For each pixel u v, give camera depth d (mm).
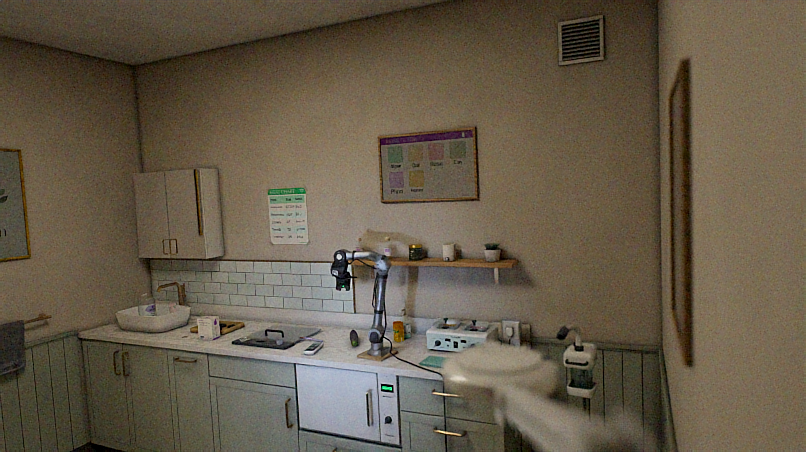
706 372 822
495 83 2714
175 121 3674
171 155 3717
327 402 2612
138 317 3298
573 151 2580
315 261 3264
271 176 3364
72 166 3372
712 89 707
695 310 971
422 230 2954
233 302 3576
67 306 3329
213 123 3530
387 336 2962
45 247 3211
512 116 2691
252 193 3440
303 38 3178
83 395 3416
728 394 617
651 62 2406
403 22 2899
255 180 3421
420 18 2855
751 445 492
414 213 2966
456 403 2325
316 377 2628
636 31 2421
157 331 3273
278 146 3322
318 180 3217
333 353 2696
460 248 2868
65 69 3340
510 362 863
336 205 3178
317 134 3193
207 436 2984
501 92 2704
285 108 3275
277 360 2710
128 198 3739
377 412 2495
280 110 3292
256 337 3010
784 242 369
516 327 2636
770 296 411
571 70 2553
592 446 341
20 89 3094
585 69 2527
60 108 3307
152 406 3162
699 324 909
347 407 2565
